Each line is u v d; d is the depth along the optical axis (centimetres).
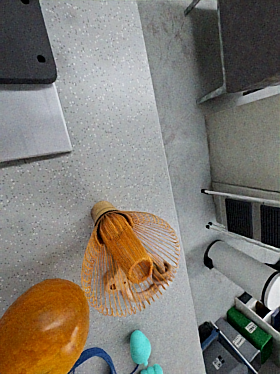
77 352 11.6
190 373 31.5
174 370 29.1
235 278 141.3
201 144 144.9
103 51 16.3
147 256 9.1
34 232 15.9
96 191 18.1
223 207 155.0
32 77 12.6
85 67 15.8
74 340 11.3
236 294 210.0
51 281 13.8
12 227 15.1
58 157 15.9
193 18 122.6
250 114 108.1
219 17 99.1
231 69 101.2
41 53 12.6
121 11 16.5
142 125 19.4
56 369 10.7
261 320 181.4
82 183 17.3
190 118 135.2
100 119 17.2
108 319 21.3
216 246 166.7
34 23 12.2
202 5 124.5
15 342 9.9
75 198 17.2
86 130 16.7
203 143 145.8
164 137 126.6
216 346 166.1
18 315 10.9
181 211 146.0
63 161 16.2
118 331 22.3
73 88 15.6
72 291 13.2
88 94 16.3
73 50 15.2
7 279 15.5
